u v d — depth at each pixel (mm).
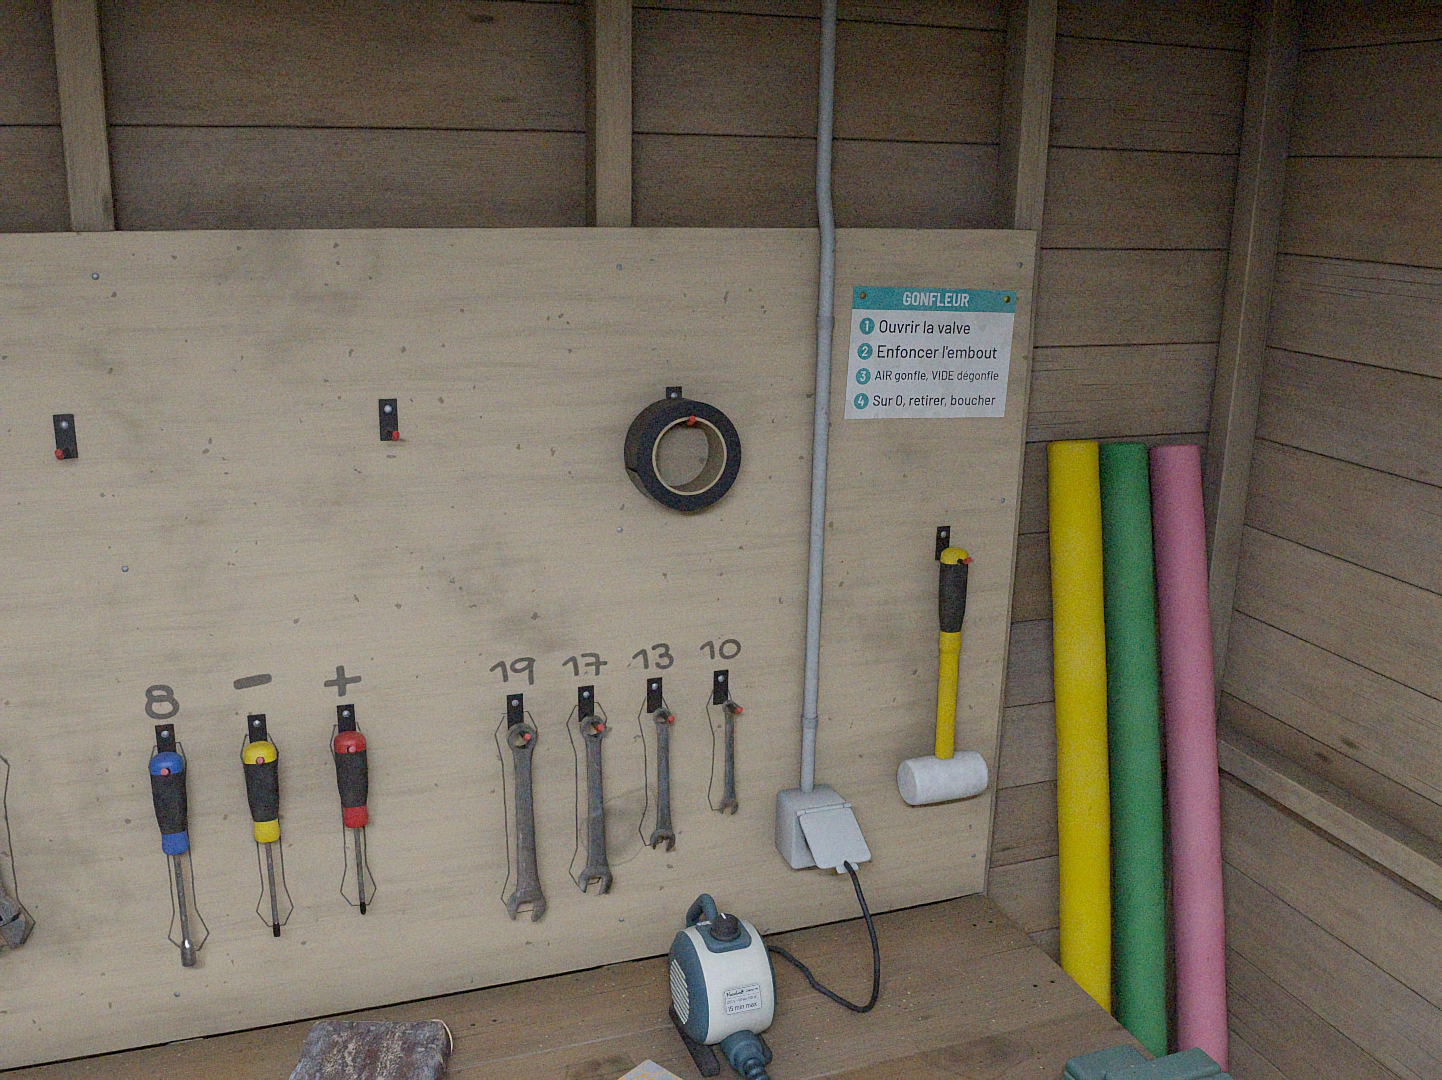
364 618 1348
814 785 1592
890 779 1632
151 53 1201
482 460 1348
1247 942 1801
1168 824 1875
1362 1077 1613
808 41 1415
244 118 1244
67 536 1227
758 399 1435
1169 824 1873
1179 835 1694
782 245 1398
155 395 1222
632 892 1546
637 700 1481
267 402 1259
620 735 1486
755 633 1511
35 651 1244
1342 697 1608
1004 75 1500
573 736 1466
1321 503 1617
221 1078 1343
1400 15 1437
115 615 1261
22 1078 1329
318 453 1289
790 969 1560
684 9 1364
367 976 1456
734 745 1541
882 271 1446
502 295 1310
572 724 1461
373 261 1259
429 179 1318
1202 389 1721
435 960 1480
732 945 1362
